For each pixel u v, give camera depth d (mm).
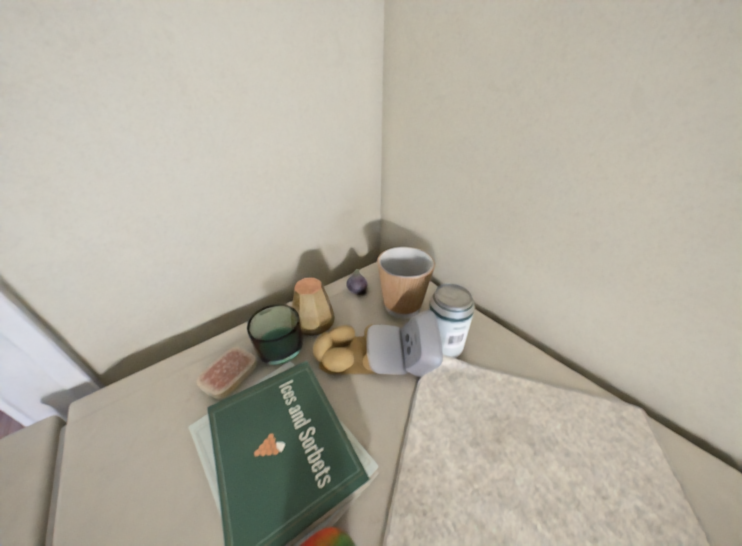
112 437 379
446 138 526
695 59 285
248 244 569
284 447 328
